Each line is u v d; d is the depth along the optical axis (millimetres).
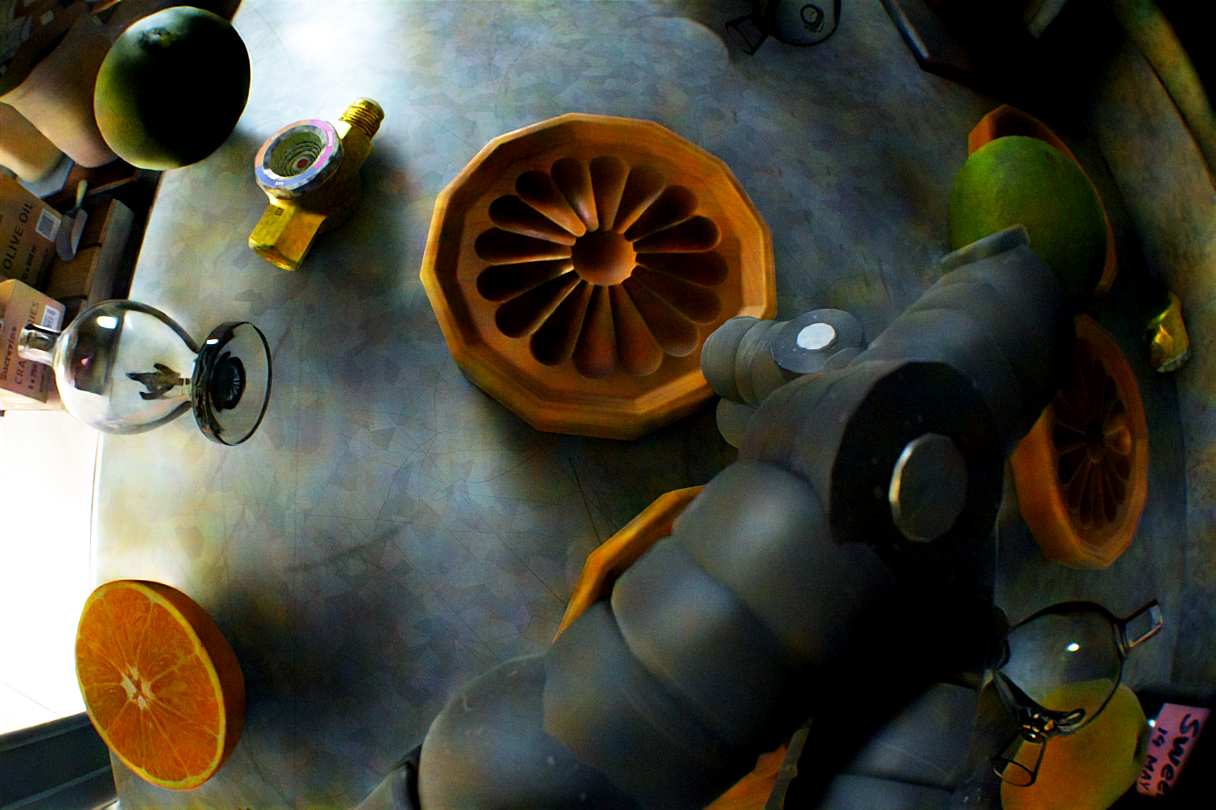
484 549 158
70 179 1206
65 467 1109
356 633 155
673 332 156
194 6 1510
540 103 191
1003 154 110
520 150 164
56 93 850
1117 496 121
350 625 156
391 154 192
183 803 144
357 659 153
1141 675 103
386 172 190
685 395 139
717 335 82
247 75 174
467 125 191
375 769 145
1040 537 131
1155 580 114
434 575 157
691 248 162
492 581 156
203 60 147
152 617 129
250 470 169
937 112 179
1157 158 113
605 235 161
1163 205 120
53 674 990
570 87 192
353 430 169
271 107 206
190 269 190
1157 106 94
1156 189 123
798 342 68
